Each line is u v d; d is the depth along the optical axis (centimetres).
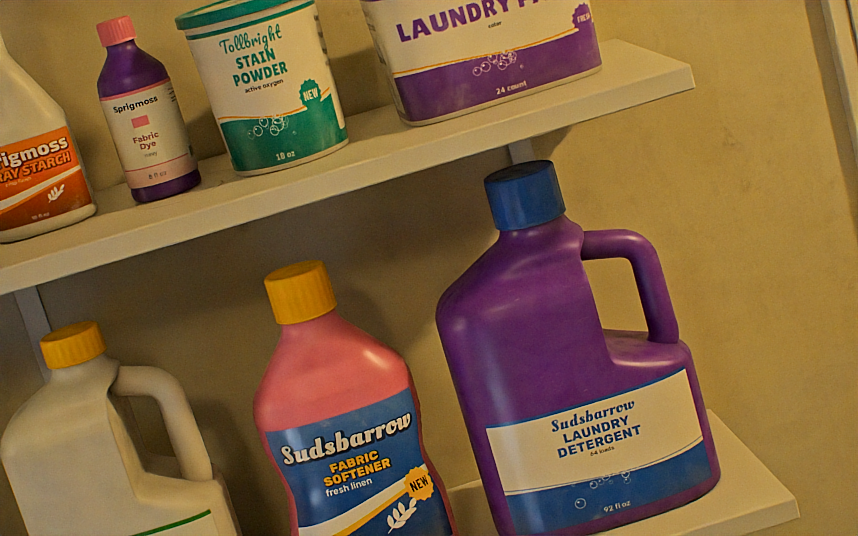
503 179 132.6
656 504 135.8
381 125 136.4
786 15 149.0
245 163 129.6
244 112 127.6
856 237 154.1
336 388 132.7
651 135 149.8
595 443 134.0
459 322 132.5
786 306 154.8
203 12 128.8
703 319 154.1
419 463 136.2
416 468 136.0
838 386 157.1
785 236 153.3
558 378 132.6
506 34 128.9
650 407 134.1
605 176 150.1
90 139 144.1
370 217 148.4
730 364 155.3
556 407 133.1
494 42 128.9
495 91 129.7
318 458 133.6
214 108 129.8
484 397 133.6
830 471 158.8
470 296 132.8
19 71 129.2
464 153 123.8
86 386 130.7
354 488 134.7
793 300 154.7
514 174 133.2
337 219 148.1
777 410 156.8
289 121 127.6
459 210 149.2
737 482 138.3
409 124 131.8
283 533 153.7
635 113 149.2
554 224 133.2
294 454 133.6
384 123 136.9
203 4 142.8
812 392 156.9
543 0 128.9
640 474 135.0
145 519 131.0
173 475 136.0
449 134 123.7
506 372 132.4
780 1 148.6
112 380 131.3
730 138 150.7
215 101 129.0
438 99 129.2
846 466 158.9
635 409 133.8
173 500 131.4
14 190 129.3
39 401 131.2
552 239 132.5
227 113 128.5
